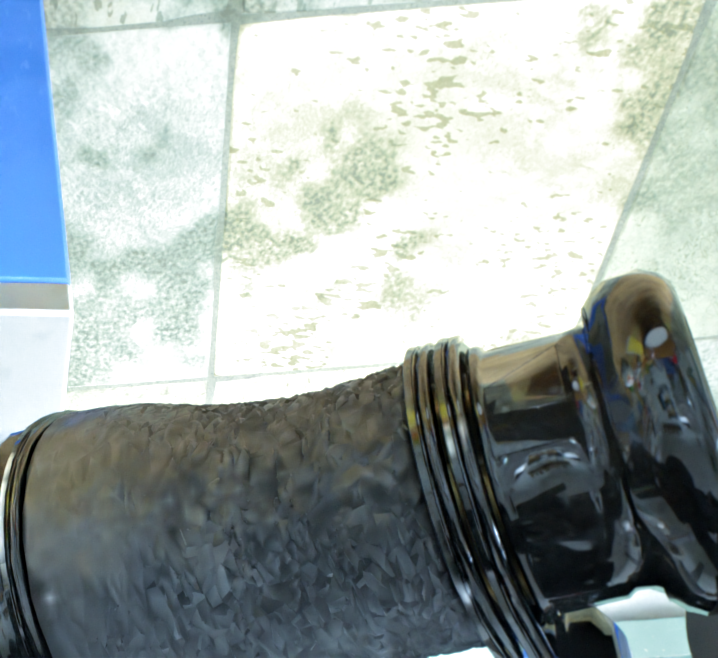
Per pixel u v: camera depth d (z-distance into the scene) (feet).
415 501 0.339
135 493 0.377
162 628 0.369
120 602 0.370
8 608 0.381
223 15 3.441
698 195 4.086
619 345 0.313
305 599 0.359
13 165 1.298
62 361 1.190
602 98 3.747
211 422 0.391
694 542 0.307
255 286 4.284
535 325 4.540
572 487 0.323
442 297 4.390
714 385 4.894
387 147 3.841
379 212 4.052
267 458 0.368
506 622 0.353
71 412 0.438
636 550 0.327
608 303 0.326
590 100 3.750
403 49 3.562
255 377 4.676
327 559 0.353
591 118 3.804
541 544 0.333
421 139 3.825
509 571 0.331
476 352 0.359
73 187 3.883
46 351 1.177
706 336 4.663
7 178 1.280
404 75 3.633
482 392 0.341
